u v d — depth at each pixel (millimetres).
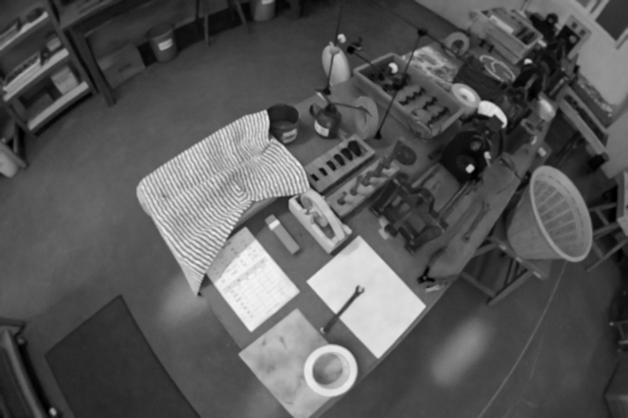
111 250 1296
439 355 1230
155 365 1081
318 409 513
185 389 1057
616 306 1386
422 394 1138
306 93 1900
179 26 2227
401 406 1108
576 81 1711
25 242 1216
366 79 867
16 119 1288
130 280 1245
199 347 1157
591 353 1219
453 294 1378
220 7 2358
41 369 925
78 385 945
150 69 1926
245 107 1795
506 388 1145
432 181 793
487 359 1223
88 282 1200
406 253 689
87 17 1104
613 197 1666
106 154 1548
